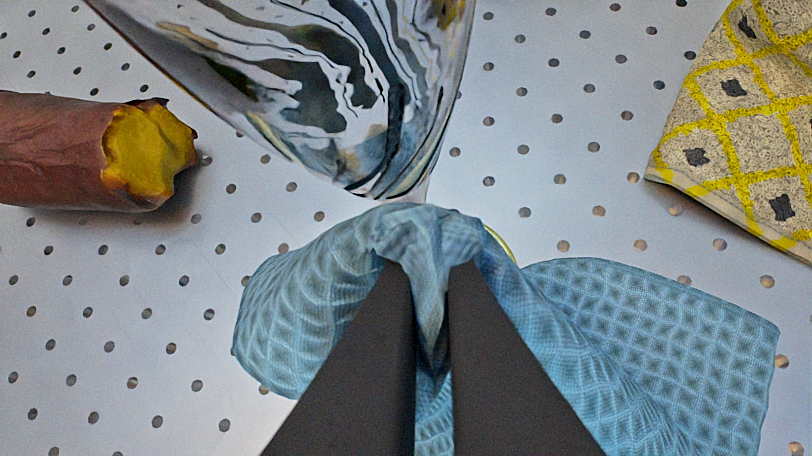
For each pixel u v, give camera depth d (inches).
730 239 11.13
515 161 12.49
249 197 13.26
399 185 5.99
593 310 10.78
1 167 12.28
